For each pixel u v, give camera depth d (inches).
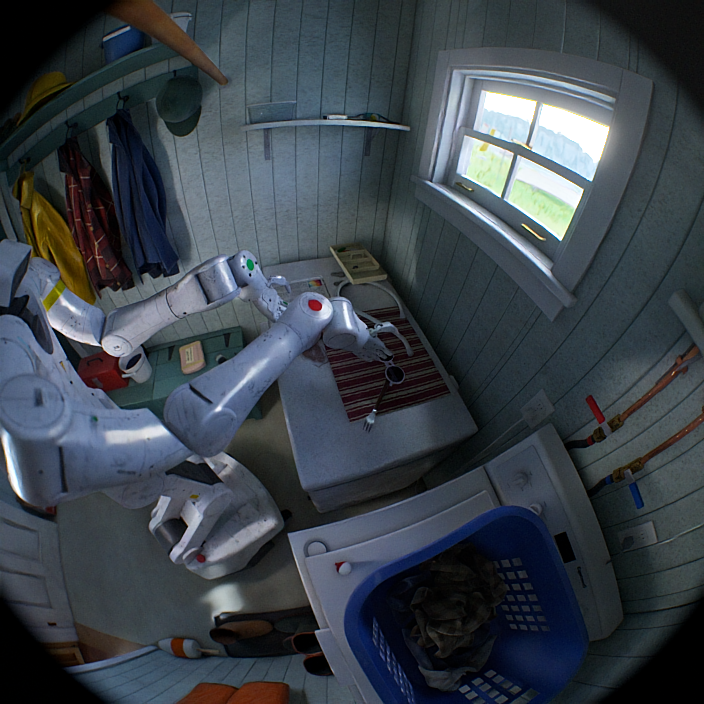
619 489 13.17
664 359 9.65
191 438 12.13
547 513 17.08
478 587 13.46
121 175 20.89
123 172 20.78
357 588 10.26
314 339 21.19
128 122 16.23
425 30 16.45
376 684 6.03
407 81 26.51
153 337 50.61
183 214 34.51
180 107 18.24
